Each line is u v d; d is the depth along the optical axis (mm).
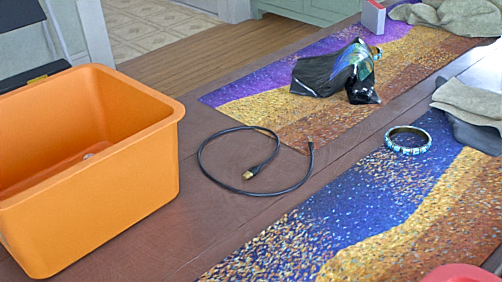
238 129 915
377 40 1193
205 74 2818
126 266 657
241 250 662
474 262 617
